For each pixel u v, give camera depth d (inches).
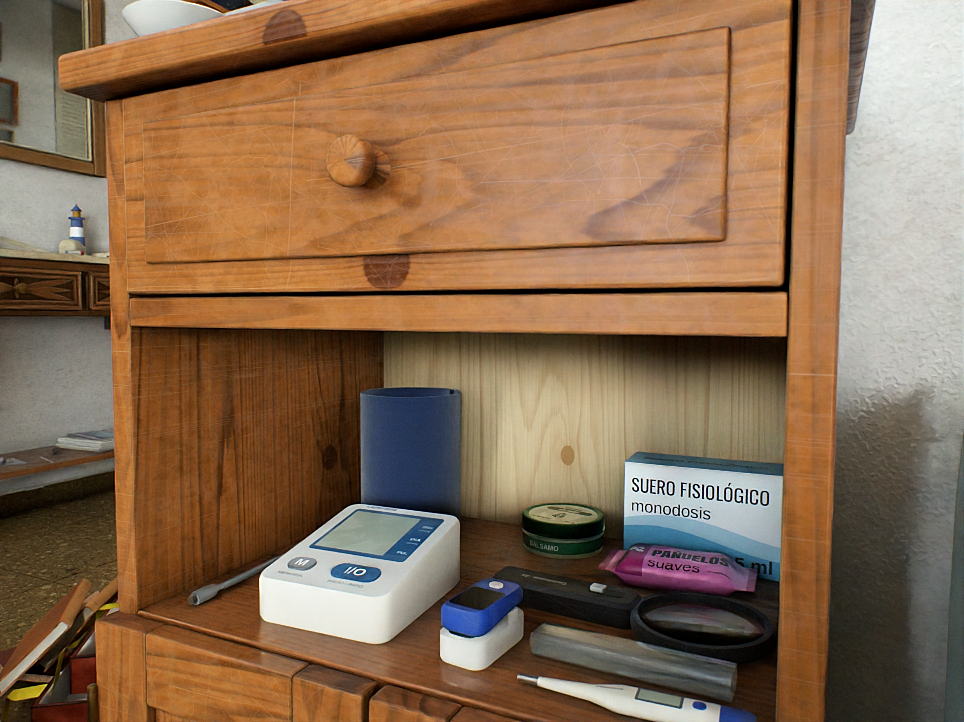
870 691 23.93
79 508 90.10
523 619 18.03
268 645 17.64
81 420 95.33
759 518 22.14
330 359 27.10
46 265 78.38
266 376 24.00
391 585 18.13
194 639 18.09
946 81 22.11
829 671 24.45
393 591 17.94
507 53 13.84
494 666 16.61
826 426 11.87
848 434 23.82
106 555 72.62
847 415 23.80
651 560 21.43
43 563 70.21
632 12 12.75
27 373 88.65
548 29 13.45
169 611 19.59
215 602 20.22
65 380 93.14
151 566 20.06
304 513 26.00
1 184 85.16
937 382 22.63
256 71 16.90
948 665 18.82
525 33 13.66
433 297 15.04
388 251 15.10
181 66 16.63
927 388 22.76
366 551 19.99
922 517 23.00
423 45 14.64
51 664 46.86
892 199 22.91
